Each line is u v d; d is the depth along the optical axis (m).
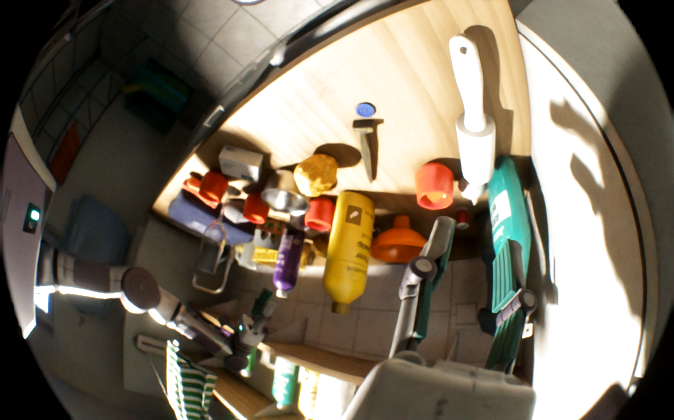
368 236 0.462
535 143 0.242
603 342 0.051
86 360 0.470
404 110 0.280
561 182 0.168
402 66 0.221
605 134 0.064
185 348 0.942
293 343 0.739
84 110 0.727
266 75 0.648
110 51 0.708
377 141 0.342
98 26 0.397
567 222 0.162
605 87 0.053
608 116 0.053
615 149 0.054
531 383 0.210
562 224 0.179
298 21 0.847
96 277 0.238
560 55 0.082
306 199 0.425
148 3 0.519
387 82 0.246
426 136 0.314
